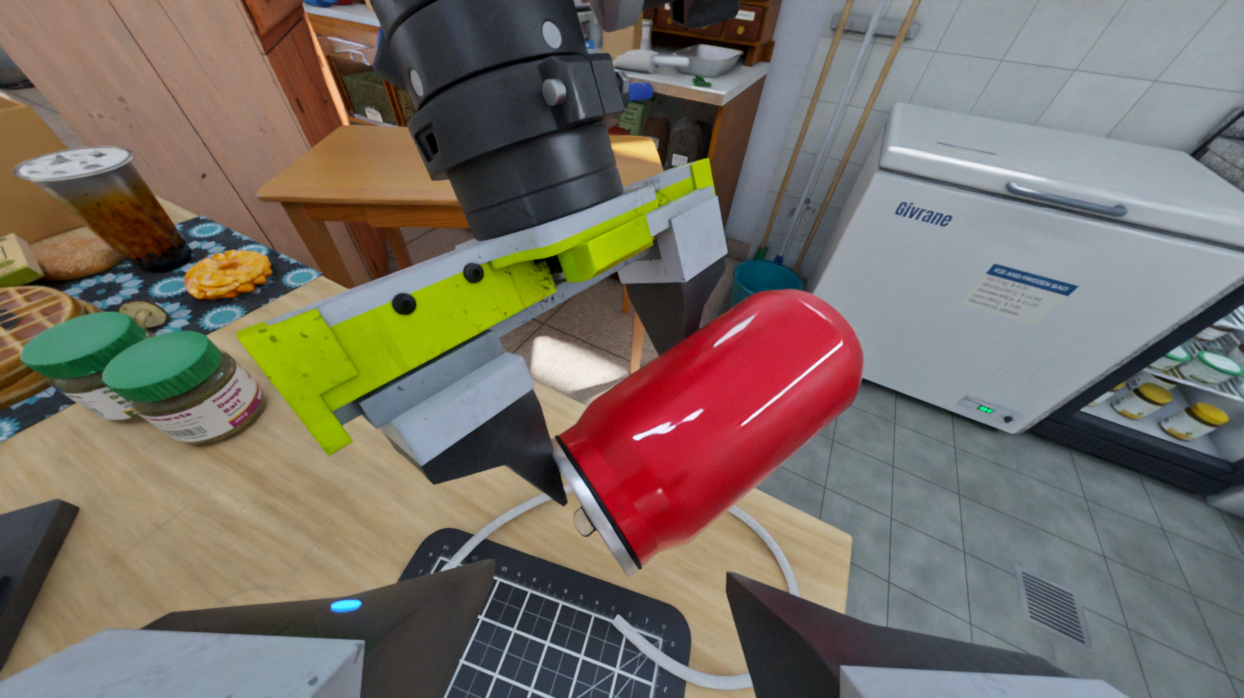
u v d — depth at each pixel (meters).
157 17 0.974
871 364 1.511
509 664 0.264
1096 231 0.989
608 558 0.316
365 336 0.098
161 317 0.455
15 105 0.530
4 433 0.358
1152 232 0.948
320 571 0.298
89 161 0.446
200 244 0.575
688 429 0.132
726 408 0.136
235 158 1.206
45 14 0.912
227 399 0.350
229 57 1.062
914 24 1.346
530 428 0.126
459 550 0.306
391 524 0.324
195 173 1.195
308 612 0.067
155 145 1.123
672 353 0.158
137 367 0.316
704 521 0.136
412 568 0.301
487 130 0.102
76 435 0.362
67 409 0.380
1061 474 1.367
